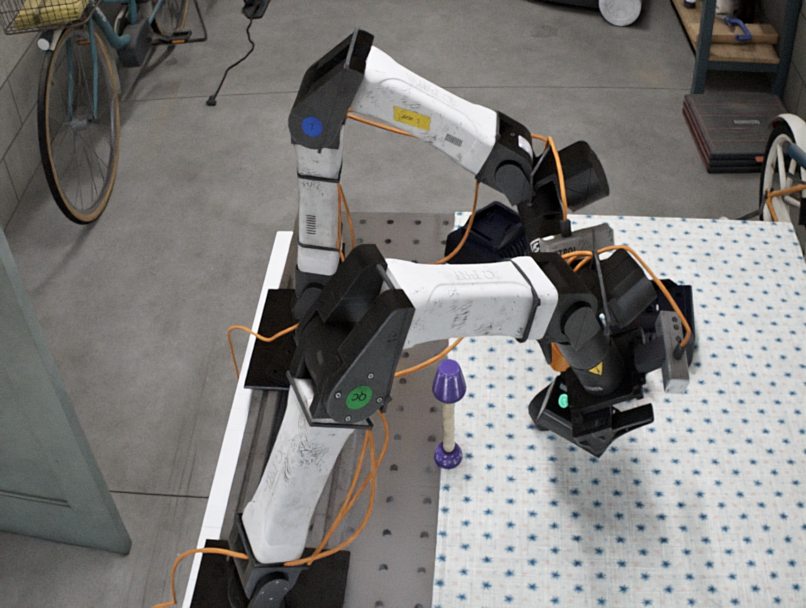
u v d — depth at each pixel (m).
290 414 0.841
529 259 0.872
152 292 2.826
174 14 4.250
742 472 1.132
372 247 0.802
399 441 1.243
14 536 2.214
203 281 2.837
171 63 3.889
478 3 4.000
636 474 1.155
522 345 1.342
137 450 2.383
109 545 2.134
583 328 0.872
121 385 2.557
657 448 1.180
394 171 3.140
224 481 1.228
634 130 3.186
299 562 0.903
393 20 3.950
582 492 1.147
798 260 1.403
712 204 2.851
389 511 1.164
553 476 1.171
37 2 2.698
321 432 0.813
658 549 1.071
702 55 3.141
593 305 0.867
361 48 1.027
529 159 1.034
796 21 2.982
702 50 3.128
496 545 1.108
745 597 1.004
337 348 0.784
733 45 3.190
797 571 1.015
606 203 2.906
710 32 3.075
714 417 1.203
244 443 1.216
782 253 1.419
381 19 3.968
